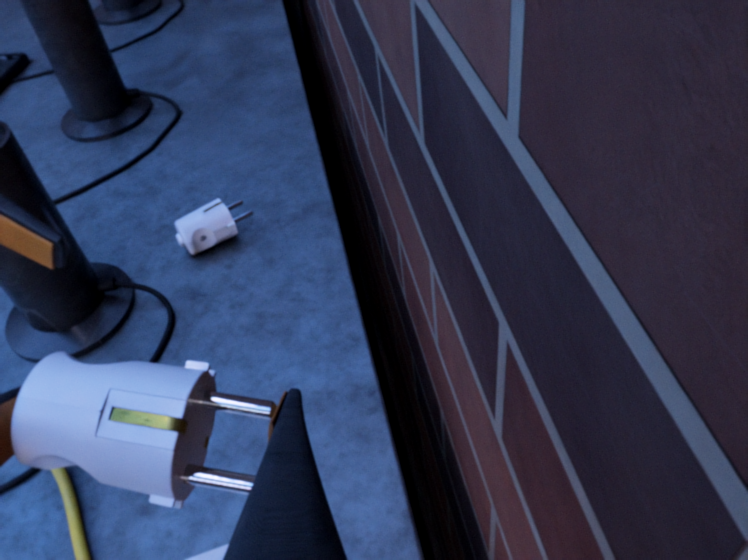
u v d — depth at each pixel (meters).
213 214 0.518
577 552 0.196
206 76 0.749
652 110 0.099
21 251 0.185
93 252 0.551
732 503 0.101
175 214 0.574
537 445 0.215
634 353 0.125
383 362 1.210
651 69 0.097
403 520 0.359
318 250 0.520
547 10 0.129
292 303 0.483
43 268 0.435
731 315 0.091
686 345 0.105
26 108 0.747
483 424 0.308
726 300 0.091
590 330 0.146
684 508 0.118
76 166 0.647
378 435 0.398
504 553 0.330
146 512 0.379
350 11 0.469
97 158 0.653
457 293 0.299
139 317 0.491
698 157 0.090
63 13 0.602
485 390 0.284
